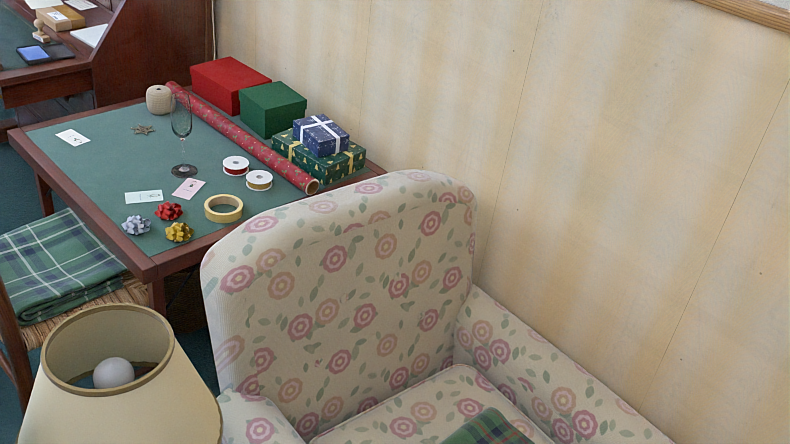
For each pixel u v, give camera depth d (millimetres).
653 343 1683
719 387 1595
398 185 1672
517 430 1710
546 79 1653
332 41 2154
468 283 1893
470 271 1885
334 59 2175
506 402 1788
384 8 1952
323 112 2302
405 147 2077
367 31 2030
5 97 2203
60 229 2004
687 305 1584
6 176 3064
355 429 1670
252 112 2177
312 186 1975
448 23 1808
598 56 1540
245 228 1522
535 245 1844
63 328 1068
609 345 1779
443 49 1848
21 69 2213
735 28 1322
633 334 1715
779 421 1518
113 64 2370
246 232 1510
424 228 1710
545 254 1830
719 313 1535
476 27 1749
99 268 1892
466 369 1863
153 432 1027
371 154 2198
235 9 2466
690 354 1620
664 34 1421
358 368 1738
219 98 2275
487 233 1954
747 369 1531
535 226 1823
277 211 1554
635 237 1622
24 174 3090
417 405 1746
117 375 1055
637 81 1494
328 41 2167
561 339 1887
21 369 1749
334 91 2226
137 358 1258
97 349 1199
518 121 1752
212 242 1750
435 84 1909
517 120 1753
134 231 1730
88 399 977
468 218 1796
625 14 1465
